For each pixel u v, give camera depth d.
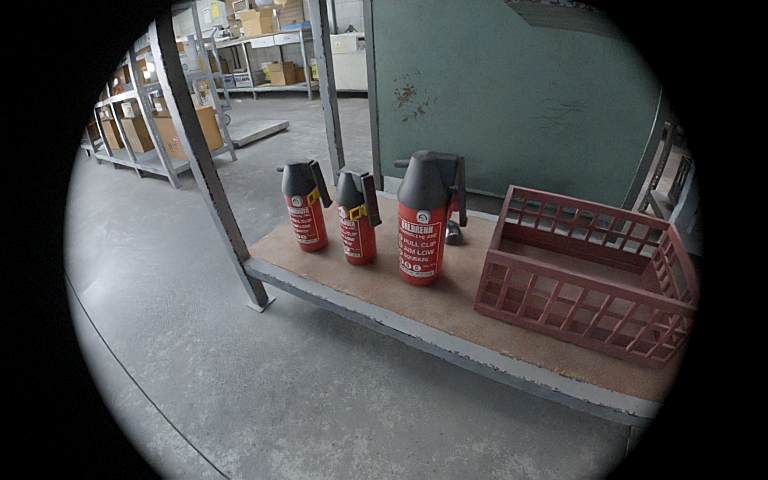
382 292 0.656
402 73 1.063
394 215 0.926
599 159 0.903
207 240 1.184
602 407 0.422
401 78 1.077
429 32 0.934
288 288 0.704
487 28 0.846
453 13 0.864
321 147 2.094
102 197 1.667
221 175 1.769
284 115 3.089
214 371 0.700
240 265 0.762
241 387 0.667
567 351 0.510
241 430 0.584
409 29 0.957
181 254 1.112
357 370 0.701
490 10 0.810
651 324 0.413
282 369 0.707
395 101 1.143
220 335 0.793
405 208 0.552
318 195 0.686
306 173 0.662
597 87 0.789
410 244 0.595
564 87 0.839
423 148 1.204
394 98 1.137
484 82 0.949
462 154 1.139
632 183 0.885
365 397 0.645
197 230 1.253
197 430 0.577
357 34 3.107
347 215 0.626
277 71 3.876
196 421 0.594
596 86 0.789
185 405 0.623
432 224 0.555
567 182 1.001
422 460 0.533
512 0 0.218
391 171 1.347
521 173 1.068
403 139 1.224
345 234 0.678
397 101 1.139
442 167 0.510
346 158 1.885
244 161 1.949
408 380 0.675
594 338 0.494
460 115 1.055
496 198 1.371
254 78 4.383
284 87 3.798
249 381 0.680
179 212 1.404
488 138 1.054
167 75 0.466
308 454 0.547
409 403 0.630
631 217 0.587
